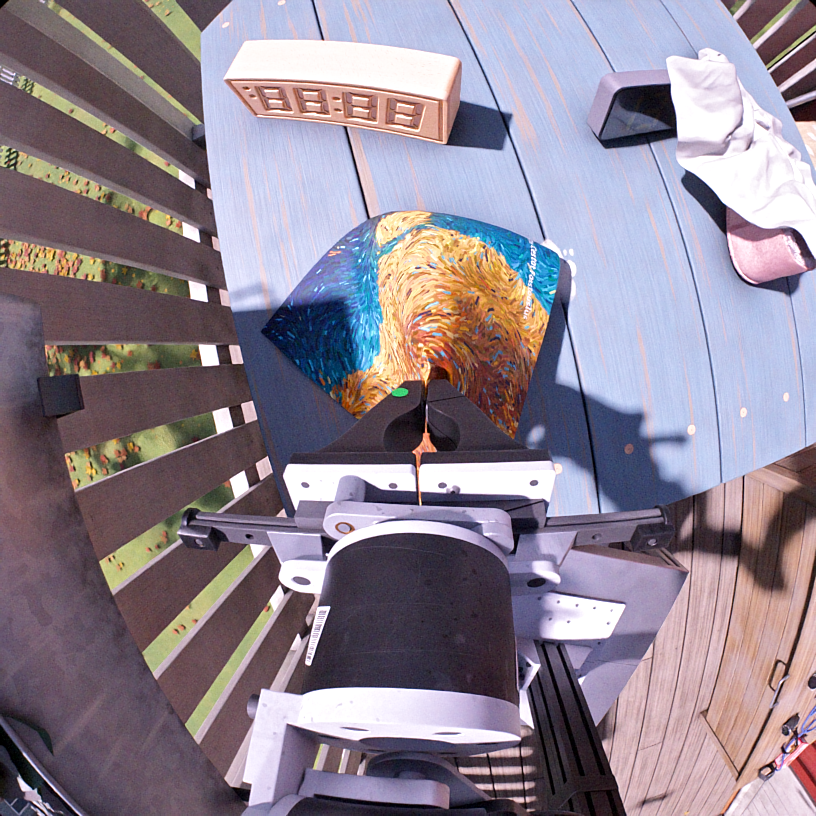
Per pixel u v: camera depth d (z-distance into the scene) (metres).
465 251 0.263
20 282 0.346
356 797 0.074
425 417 0.201
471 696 0.075
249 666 0.690
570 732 0.422
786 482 0.778
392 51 0.244
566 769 0.354
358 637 0.086
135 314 0.595
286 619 0.906
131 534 0.501
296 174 0.337
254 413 1.115
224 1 0.411
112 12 0.318
